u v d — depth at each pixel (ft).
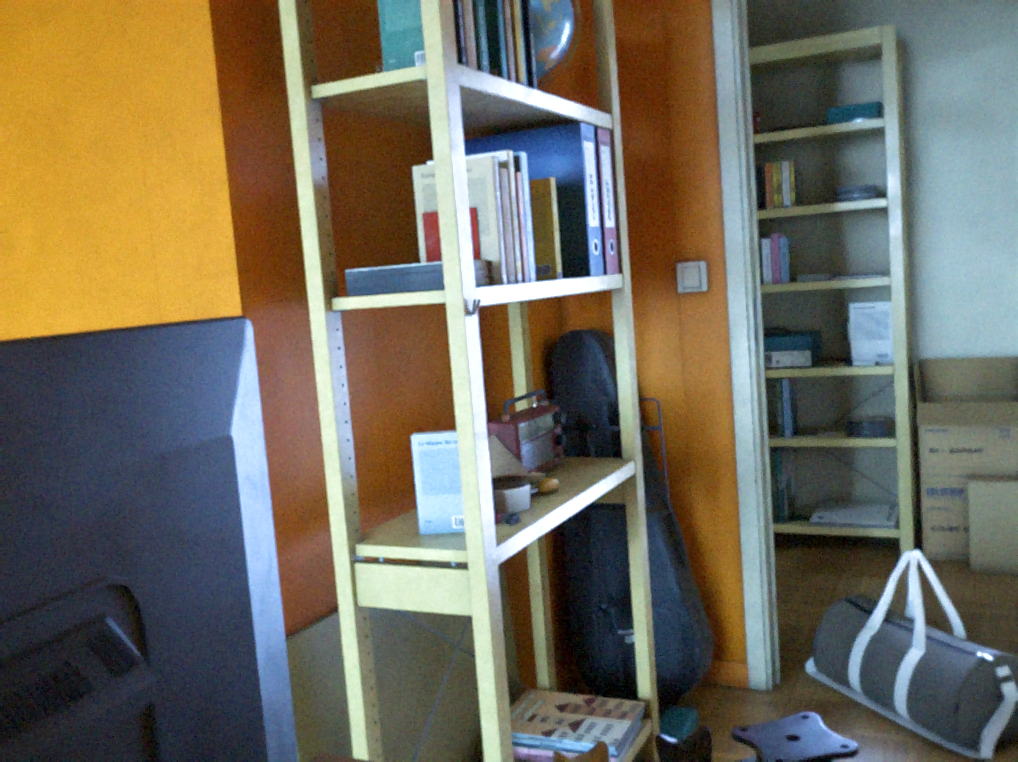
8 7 5.797
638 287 9.002
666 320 8.929
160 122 5.415
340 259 6.177
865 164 12.918
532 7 6.491
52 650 1.247
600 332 8.937
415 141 7.033
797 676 9.194
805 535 13.771
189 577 1.525
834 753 2.105
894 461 13.236
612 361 8.770
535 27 6.528
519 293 5.692
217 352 1.694
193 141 5.333
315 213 5.386
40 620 1.253
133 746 1.271
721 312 8.705
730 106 8.411
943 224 12.613
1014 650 9.396
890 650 8.252
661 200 8.808
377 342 6.530
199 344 1.660
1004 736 7.633
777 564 12.575
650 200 8.851
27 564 1.237
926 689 7.811
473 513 5.194
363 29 6.472
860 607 8.969
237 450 1.661
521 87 5.787
